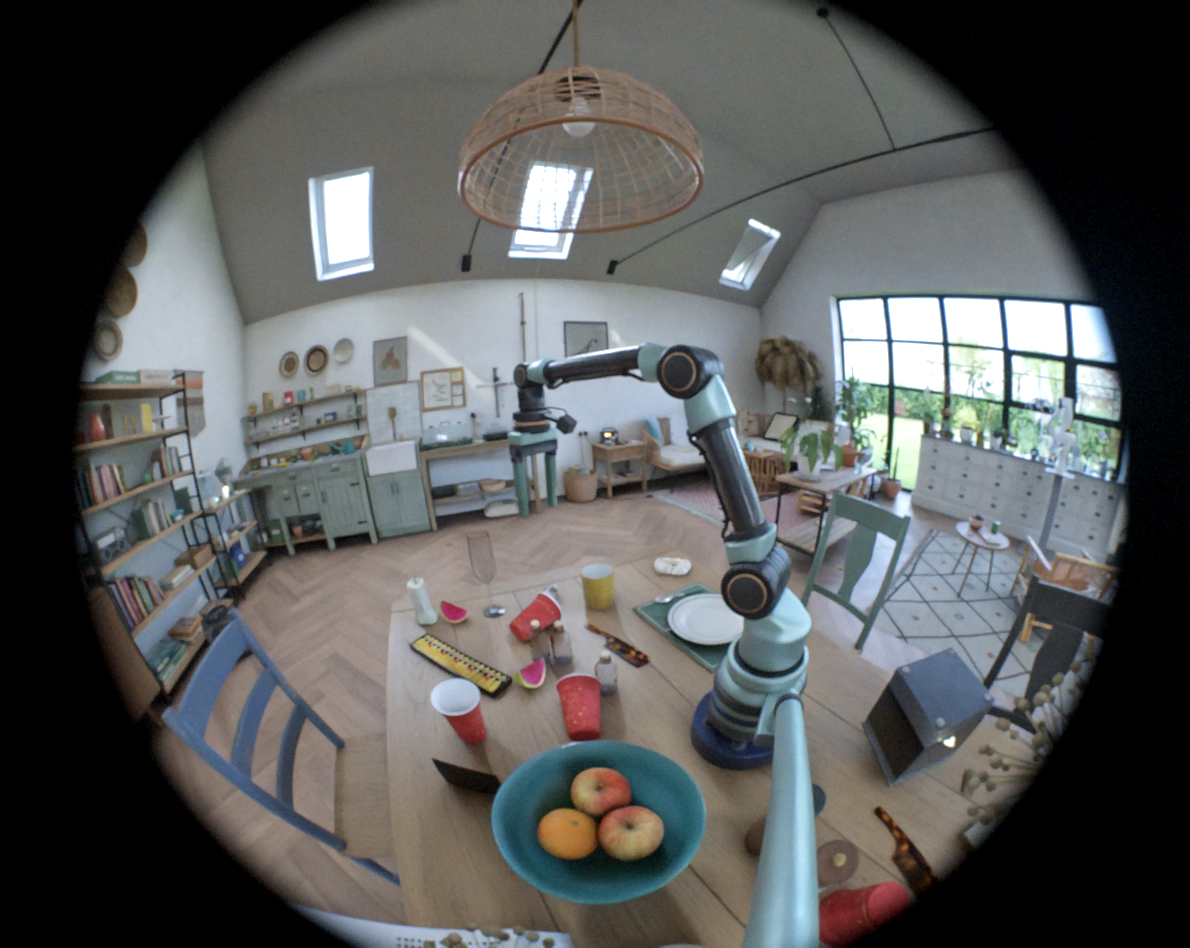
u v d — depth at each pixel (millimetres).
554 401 4123
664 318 4495
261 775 514
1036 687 218
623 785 302
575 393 4210
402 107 1333
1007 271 1309
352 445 2774
